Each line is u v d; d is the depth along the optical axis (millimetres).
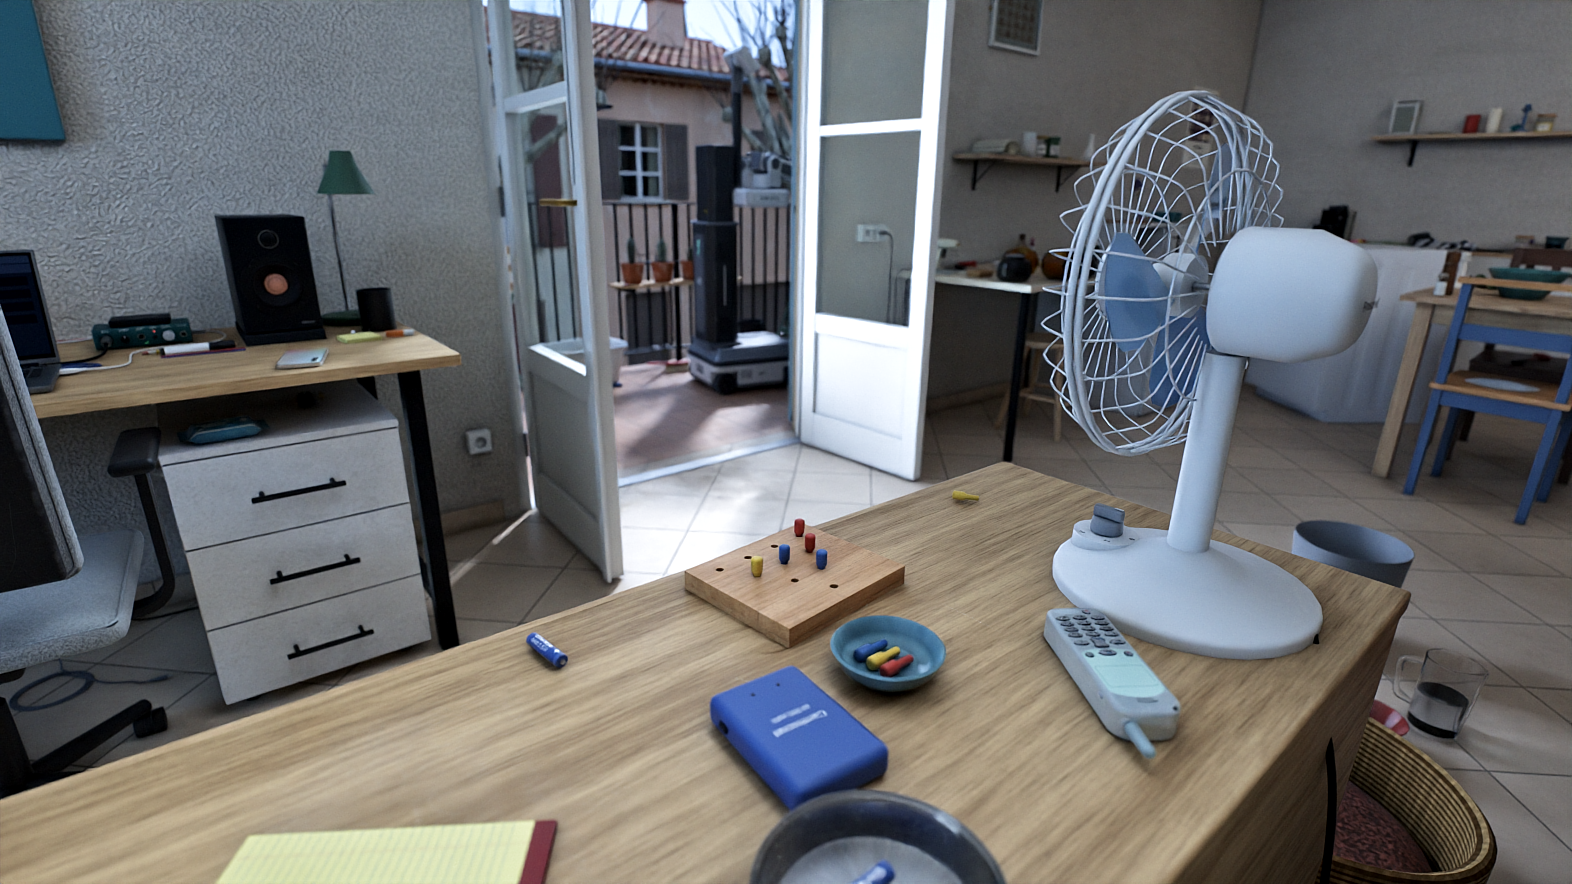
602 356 1983
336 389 1872
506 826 409
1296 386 3965
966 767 464
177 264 1859
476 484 2494
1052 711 515
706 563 678
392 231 2147
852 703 521
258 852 388
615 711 510
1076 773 459
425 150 2148
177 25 1745
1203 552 650
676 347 5008
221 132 1848
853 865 383
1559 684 1752
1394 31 4635
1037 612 639
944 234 3655
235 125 1862
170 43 1745
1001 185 3837
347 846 393
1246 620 594
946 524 809
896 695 530
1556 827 1342
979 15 3428
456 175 2217
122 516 1915
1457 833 1184
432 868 382
